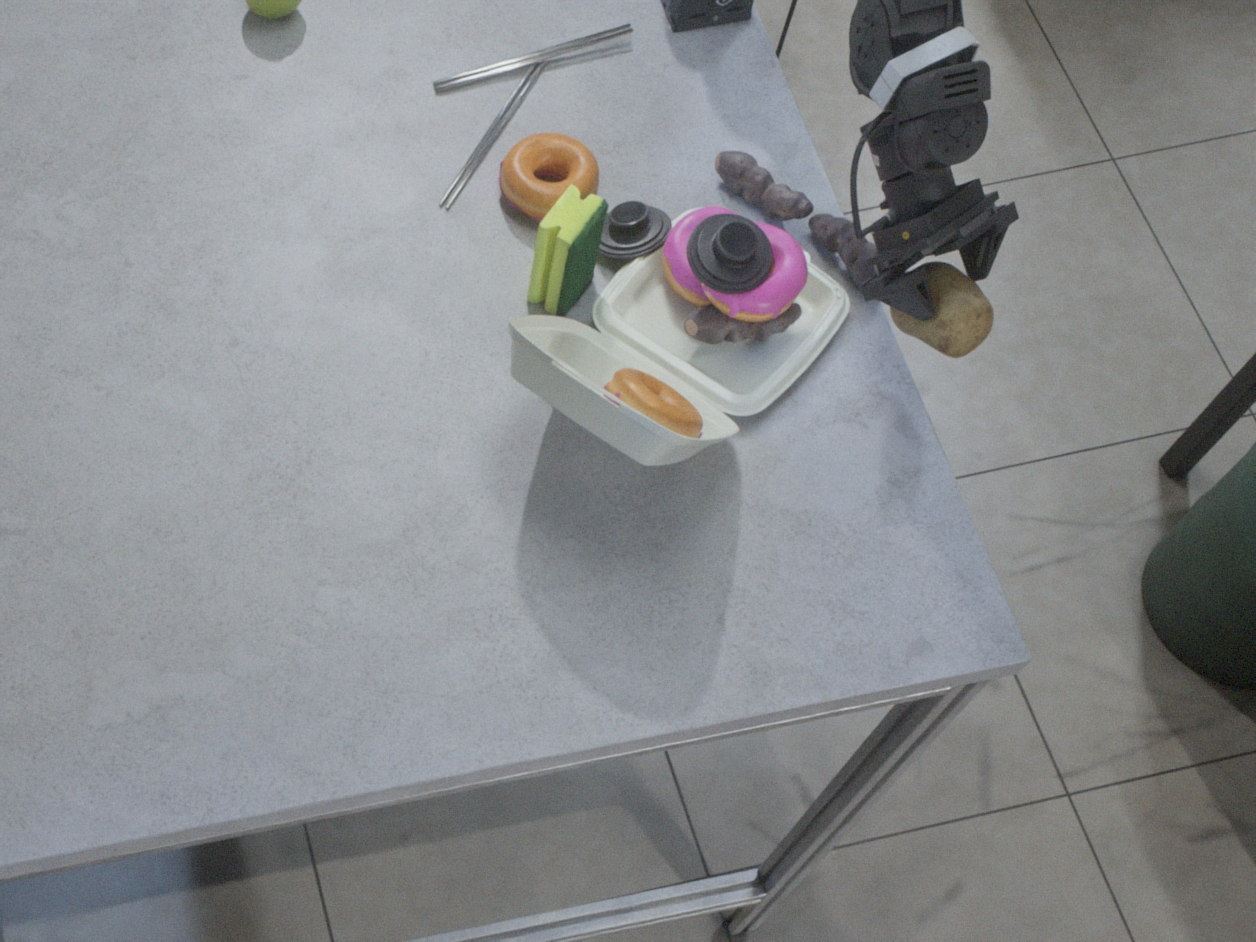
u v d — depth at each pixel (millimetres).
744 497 1324
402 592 1297
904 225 1231
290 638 1283
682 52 1515
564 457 1343
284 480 1341
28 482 1346
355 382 1378
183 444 1357
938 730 1421
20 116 1503
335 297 1413
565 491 1330
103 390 1381
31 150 1487
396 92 1504
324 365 1385
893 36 1174
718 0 1495
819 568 1297
